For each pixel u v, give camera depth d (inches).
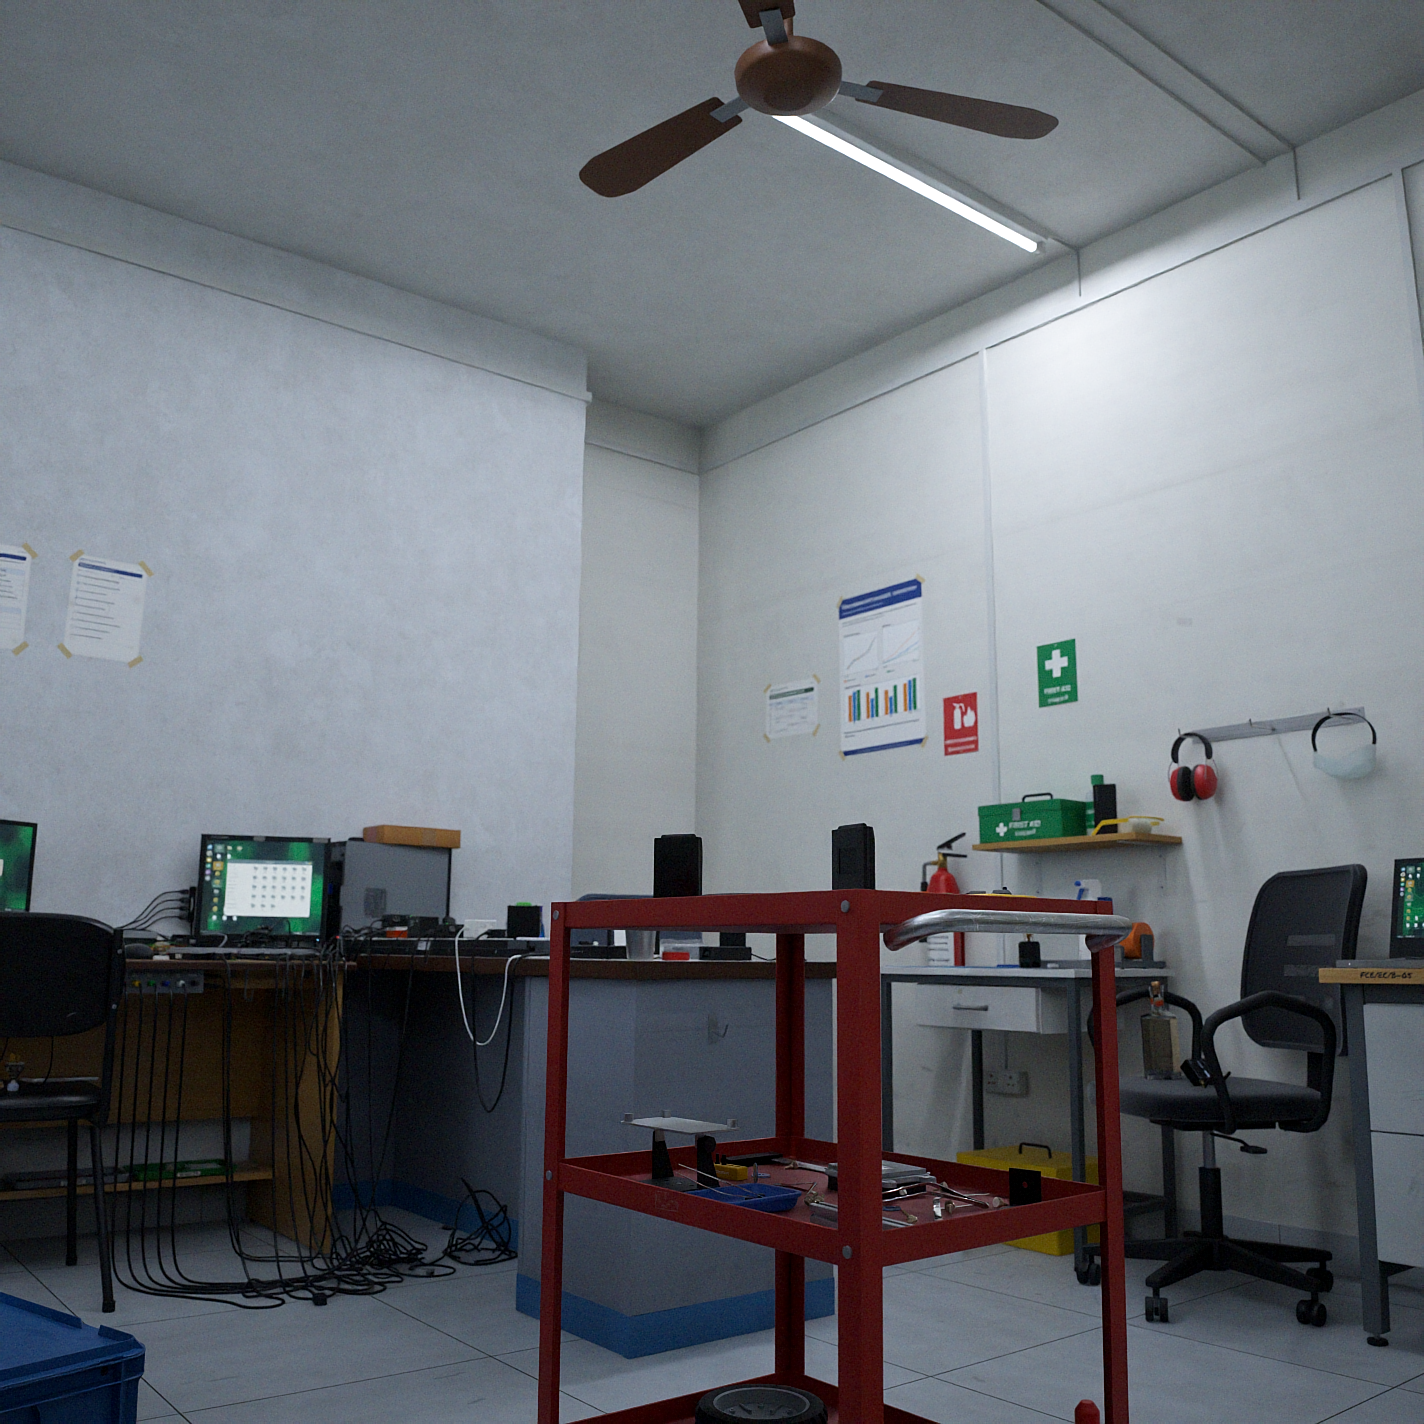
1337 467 137.45
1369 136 138.54
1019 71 133.75
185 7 124.88
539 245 168.91
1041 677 164.85
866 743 187.84
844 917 51.10
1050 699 163.34
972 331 181.31
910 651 183.25
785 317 187.77
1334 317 139.57
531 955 118.31
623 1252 102.43
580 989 111.84
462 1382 93.81
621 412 219.13
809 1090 114.95
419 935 135.33
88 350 152.90
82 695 147.44
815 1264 112.67
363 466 173.24
